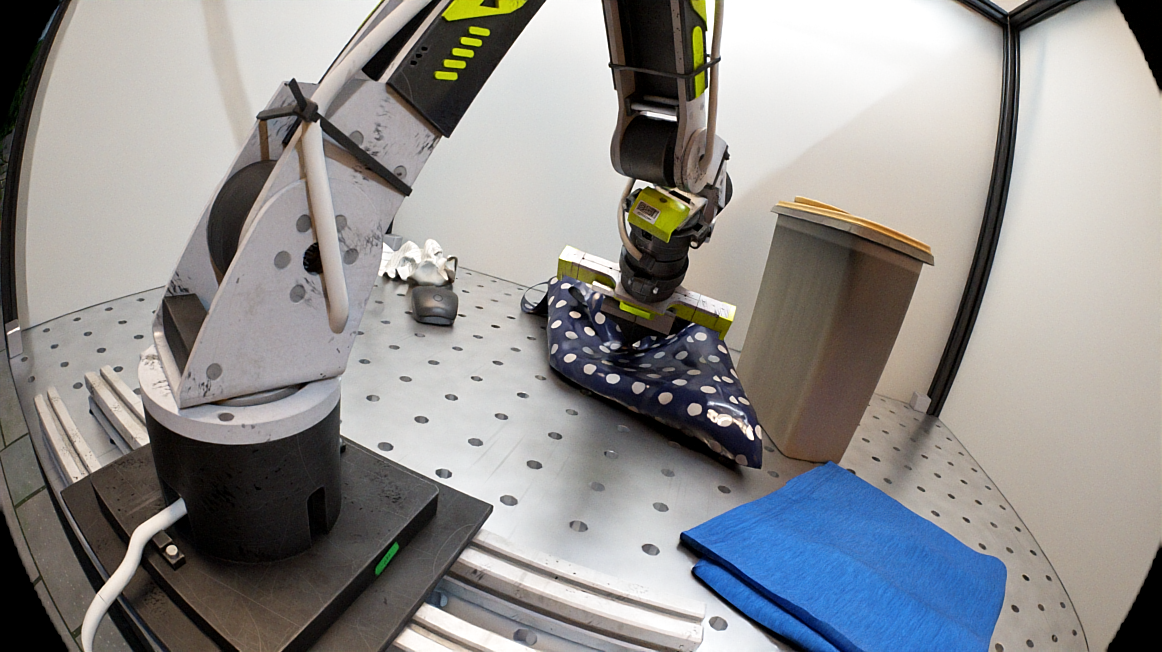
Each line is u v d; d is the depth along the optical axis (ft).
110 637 1.446
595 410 1.609
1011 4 1.897
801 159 2.381
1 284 0.556
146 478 0.520
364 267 0.568
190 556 0.446
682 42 1.000
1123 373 0.891
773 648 0.759
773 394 1.733
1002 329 1.901
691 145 1.183
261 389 0.496
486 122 2.743
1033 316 1.632
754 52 2.307
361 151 0.504
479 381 1.638
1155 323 0.705
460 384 1.546
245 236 0.432
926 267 2.314
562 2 2.478
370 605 0.562
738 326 2.656
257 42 1.576
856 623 0.787
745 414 1.429
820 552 1.002
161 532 0.430
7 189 0.488
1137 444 0.703
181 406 0.406
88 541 0.367
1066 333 1.340
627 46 1.170
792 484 1.381
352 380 1.374
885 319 1.409
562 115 2.633
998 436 1.705
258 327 0.468
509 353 1.890
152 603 0.369
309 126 0.431
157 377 0.447
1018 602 0.831
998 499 1.471
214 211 0.507
